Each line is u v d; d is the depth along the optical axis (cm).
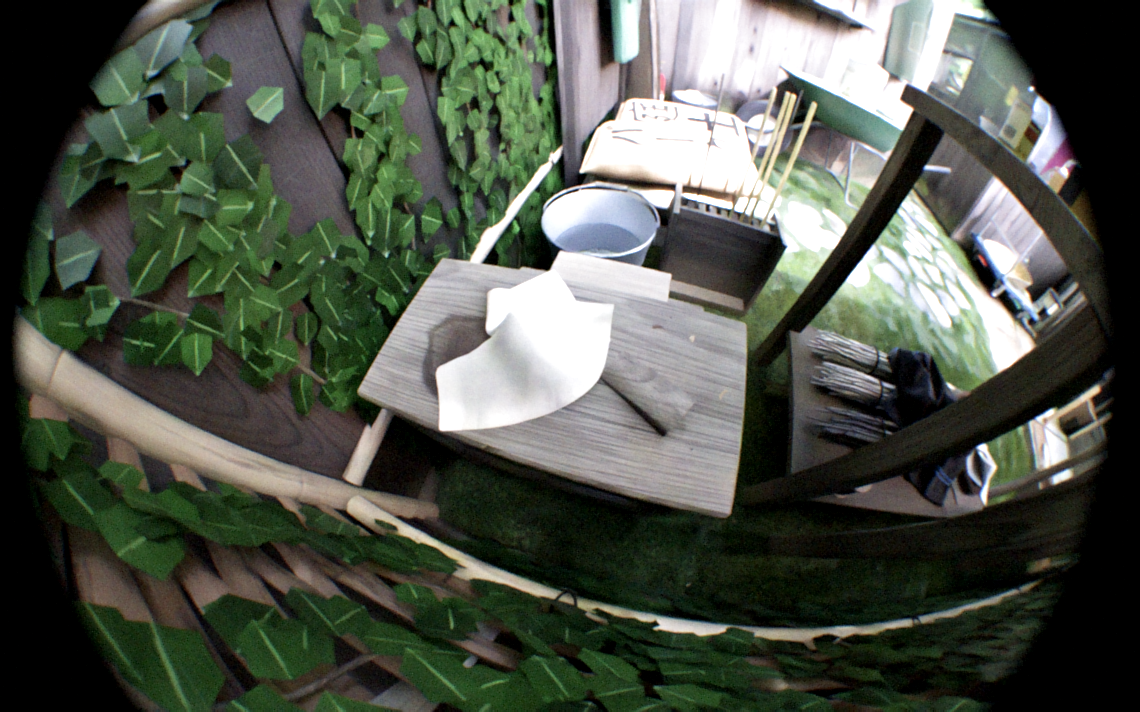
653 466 26.4
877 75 60.6
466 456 60.1
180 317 13.5
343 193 27.3
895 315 84.5
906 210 130.9
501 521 62.9
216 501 11.8
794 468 47.9
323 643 7.7
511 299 34.8
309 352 29.5
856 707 7.1
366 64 19.9
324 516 23.8
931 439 18.0
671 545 58.8
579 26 53.1
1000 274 75.2
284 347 24.6
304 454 30.6
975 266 106.2
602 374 30.8
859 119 80.6
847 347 53.7
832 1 53.7
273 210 19.0
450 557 31.8
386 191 31.5
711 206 69.7
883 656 11.5
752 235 66.5
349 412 38.0
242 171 14.2
